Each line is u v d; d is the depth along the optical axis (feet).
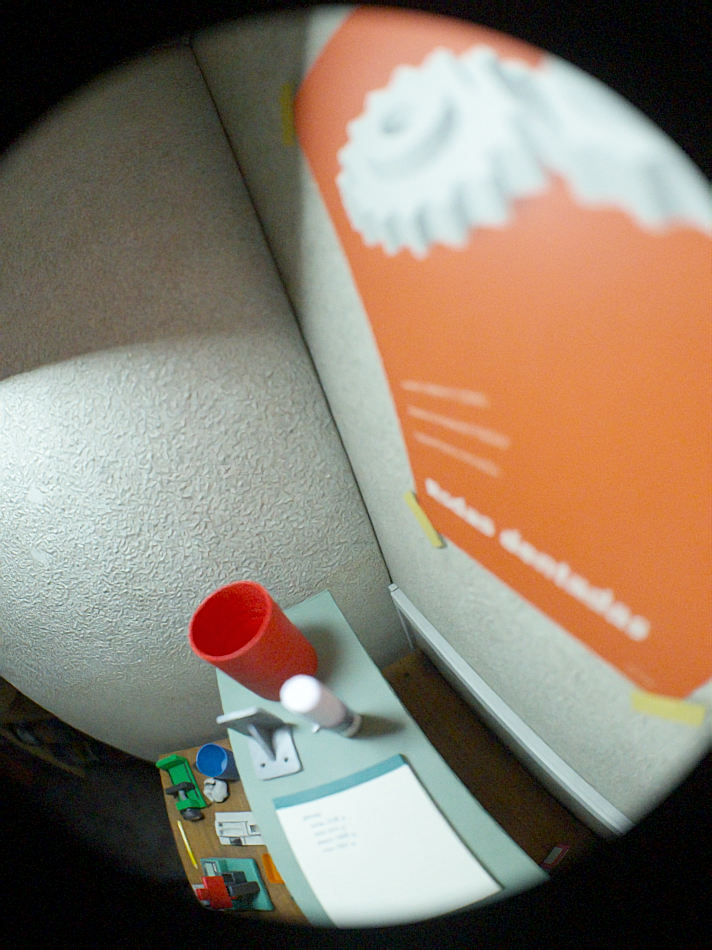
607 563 0.248
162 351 0.737
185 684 1.161
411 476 0.702
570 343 0.206
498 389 0.321
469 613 0.738
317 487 1.093
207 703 1.268
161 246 0.616
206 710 1.287
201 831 0.680
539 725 0.554
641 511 0.191
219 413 0.870
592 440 0.227
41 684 0.781
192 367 0.791
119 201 0.486
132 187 0.482
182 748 1.361
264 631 0.602
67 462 0.696
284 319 0.851
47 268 0.462
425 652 1.615
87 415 0.690
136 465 0.806
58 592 0.771
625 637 0.231
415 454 0.605
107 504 0.795
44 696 0.798
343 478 1.124
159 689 1.108
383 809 0.347
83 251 0.505
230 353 0.823
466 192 0.198
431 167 0.205
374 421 0.746
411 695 1.422
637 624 0.210
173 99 0.339
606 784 0.238
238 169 0.598
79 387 0.653
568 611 0.337
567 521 0.296
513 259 0.209
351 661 0.768
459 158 0.172
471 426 0.402
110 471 0.773
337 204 0.371
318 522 1.145
